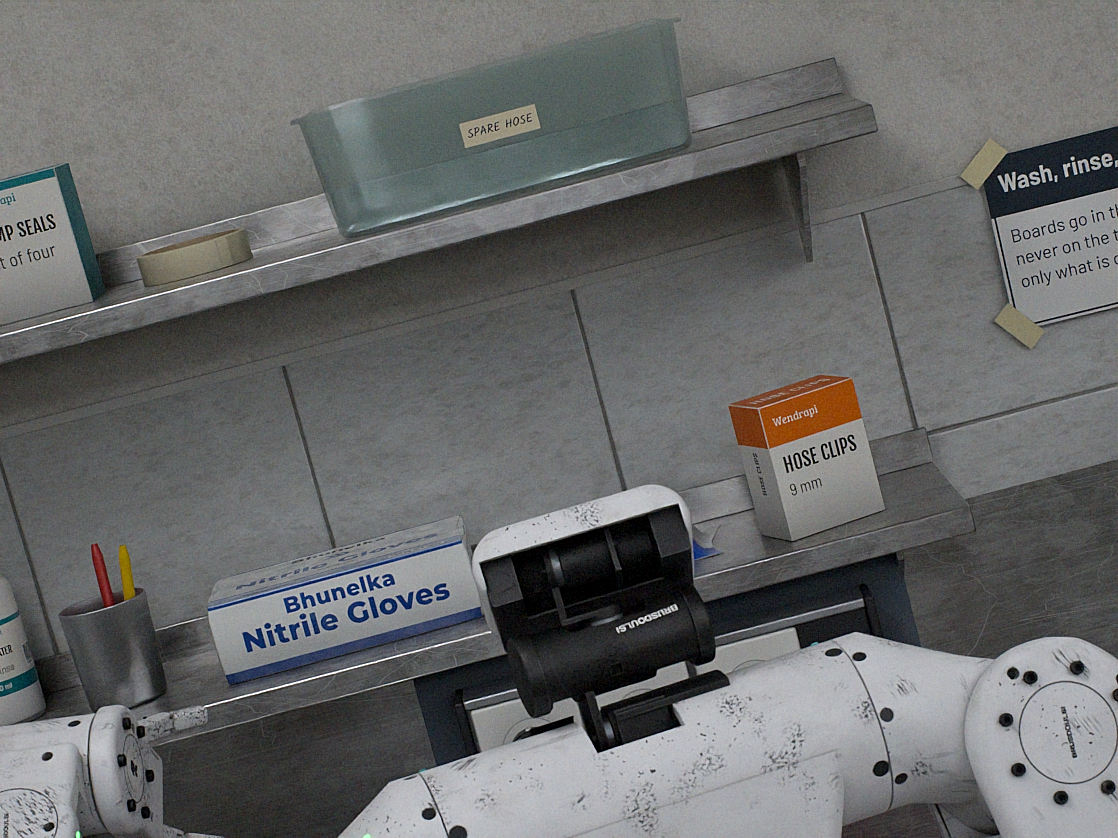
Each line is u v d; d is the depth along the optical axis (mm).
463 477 2513
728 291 2492
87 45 2454
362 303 2489
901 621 2355
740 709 1641
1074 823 1630
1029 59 2466
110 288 2452
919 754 1650
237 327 2491
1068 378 2508
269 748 2536
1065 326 2501
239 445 2506
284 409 2502
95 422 2501
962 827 1745
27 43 2453
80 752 1850
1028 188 2477
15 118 2462
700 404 2506
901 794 1664
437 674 2357
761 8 2457
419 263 2485
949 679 1658
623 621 1651
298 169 2471
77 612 2410
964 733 1647
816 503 2336
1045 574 2523
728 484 2499
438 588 2351
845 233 2486
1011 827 1629
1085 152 2473
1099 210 2480
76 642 2365
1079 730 1641
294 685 2307
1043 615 2528
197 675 2429
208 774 2539
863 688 1649
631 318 2494
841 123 2248
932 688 1654
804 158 2281
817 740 1636
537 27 2457
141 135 2465
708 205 2481
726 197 2480
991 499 2513
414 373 2499
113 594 2420
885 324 2498
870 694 1647
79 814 1851
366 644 2355
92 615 2352
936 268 2492
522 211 2254
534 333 2495
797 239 2486
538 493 2516
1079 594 2526
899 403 2508
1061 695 1643
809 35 2461
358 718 2533
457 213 2259
